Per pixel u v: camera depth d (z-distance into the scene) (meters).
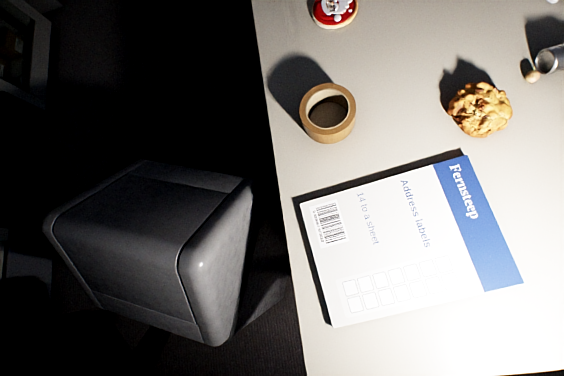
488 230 0.477
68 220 0.534
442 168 0.513
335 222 0.530
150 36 1.711
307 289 0.526
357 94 0.588
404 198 0.515
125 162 1.552
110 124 1.628
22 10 1.648
